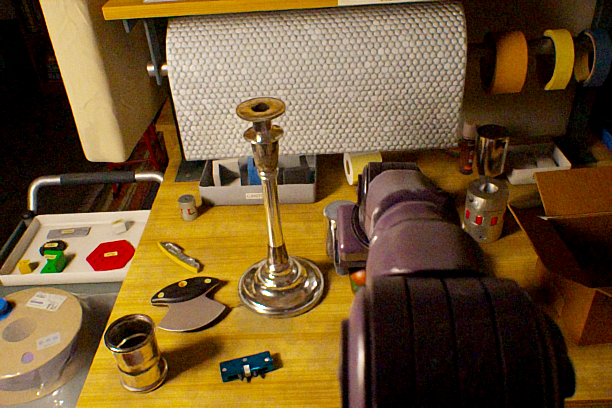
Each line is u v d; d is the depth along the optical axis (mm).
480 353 179
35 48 3680
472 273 219
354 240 568
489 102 1129
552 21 1034
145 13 803
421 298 194
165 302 868
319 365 772
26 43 3595
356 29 867
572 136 1148
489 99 1125
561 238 851
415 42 861
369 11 883
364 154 1080
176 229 1038
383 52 865
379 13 875
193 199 1042
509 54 905
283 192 1063
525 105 1132
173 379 768
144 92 1047
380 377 179
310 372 764
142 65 1026
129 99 988
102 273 1113
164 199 1120
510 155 1148
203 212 1076
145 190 2801
